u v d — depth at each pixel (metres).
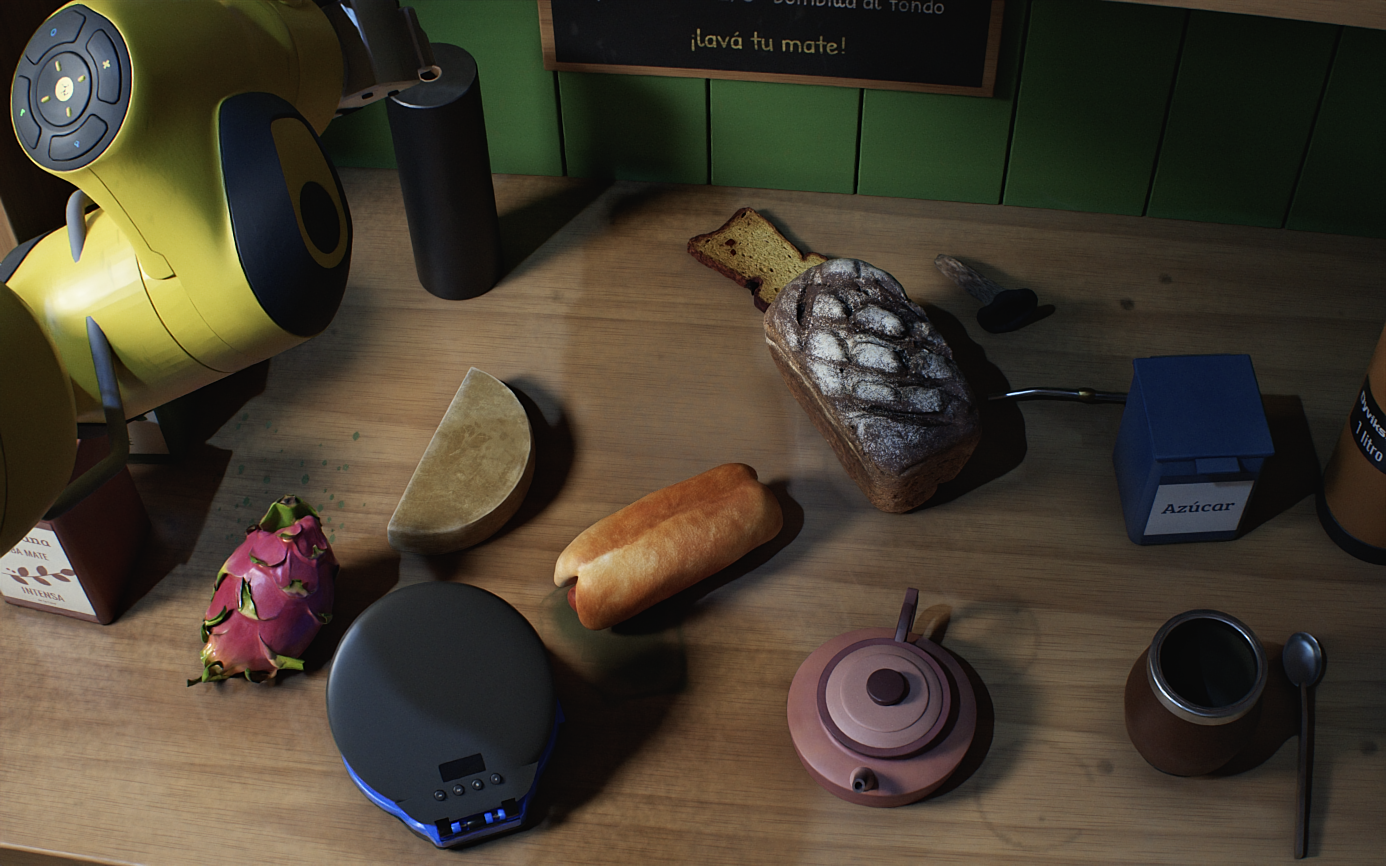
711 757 1.121
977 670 1.152
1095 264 1.349
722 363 1.301
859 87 1.296
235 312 0.786
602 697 1.147
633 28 1.274
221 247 0.774
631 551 1.150
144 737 1.135
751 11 1.251
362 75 0.923
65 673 1.163
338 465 1.257
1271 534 1.205
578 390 1.290
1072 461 1.245
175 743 1.132
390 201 1.403
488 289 1.345
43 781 1.116
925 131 1.333
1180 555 1.198
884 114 1.325
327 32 0.886
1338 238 1.362
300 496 1.242
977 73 1.272
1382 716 1.120
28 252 0.832
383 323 1.331
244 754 1.127
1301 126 1.282
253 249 0.777
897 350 1.181
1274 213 1.355
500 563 1.208
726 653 1.164
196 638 1.177
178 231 0.770
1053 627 1.168
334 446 1.267
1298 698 1.123
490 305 1.338
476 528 1.200
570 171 1.406
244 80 0.806
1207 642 1.098
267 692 1.153
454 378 1.299
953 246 1.362
